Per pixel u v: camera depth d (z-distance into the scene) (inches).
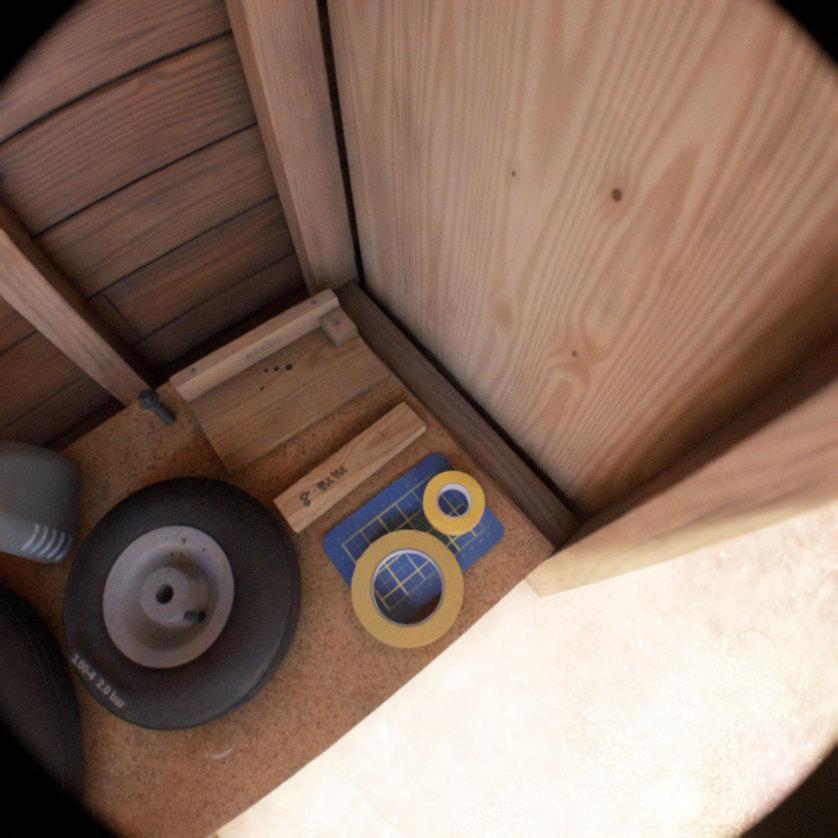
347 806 22.20
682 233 10.18
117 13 15.57
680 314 11.55
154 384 29.29
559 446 20.93
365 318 27.44
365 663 18.70
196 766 16.65
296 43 16.10
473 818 22.03
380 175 19.77
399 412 22.97
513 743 23.74
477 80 12.29
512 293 17.05
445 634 19.27
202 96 20.76
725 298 10.21
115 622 16.84
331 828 21.66
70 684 16.91
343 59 16.64
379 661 18.75
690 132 8.63
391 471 22.45
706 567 28.04
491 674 25.35
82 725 16.98
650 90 8.75
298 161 20.18
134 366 26.56
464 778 22.94
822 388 6.49
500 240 15.81
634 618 26.72
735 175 8.42
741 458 8.63
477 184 15.04
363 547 20.73
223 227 27.26
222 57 19.97
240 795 16.26
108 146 19.52
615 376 15.06
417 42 13.12
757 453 8.22
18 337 22.86
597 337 14.68
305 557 20.59
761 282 9.25
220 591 17.60
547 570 22.85
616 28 8.45
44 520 18.50
